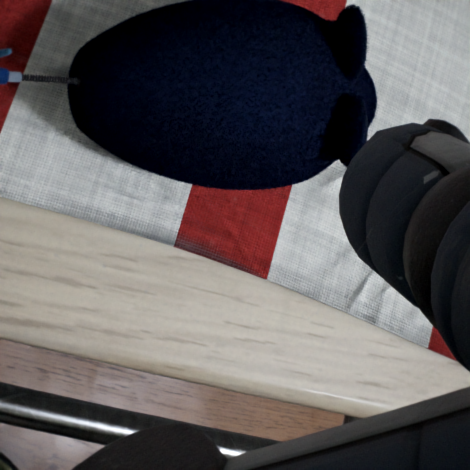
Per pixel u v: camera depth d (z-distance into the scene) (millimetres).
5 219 215
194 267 228
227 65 190
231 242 229
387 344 244
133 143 200
